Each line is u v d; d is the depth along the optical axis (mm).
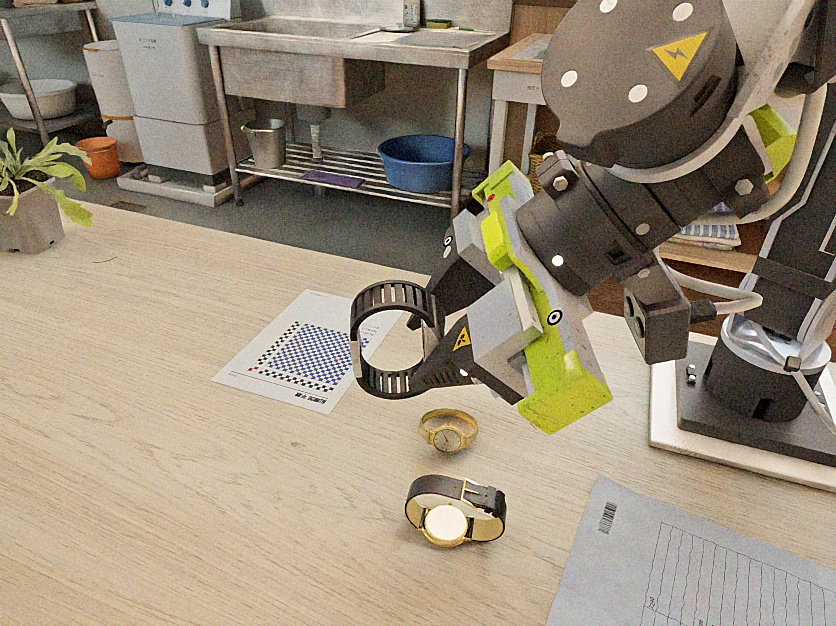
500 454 543
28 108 3176
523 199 323
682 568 447
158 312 735
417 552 455
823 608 422
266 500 494
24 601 416
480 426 573
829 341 1931
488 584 433
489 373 262
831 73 209
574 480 518
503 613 415
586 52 201
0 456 530
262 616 410
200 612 412
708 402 573
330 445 549
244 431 562
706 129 202
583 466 532
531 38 2277
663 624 410
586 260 263
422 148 2720
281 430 564
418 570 442
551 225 264
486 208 348
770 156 248
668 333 305
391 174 2487
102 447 542
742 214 242
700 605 422
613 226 248
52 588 425
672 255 2021
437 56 2041
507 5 2385
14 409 583
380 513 485
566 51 207
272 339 690
